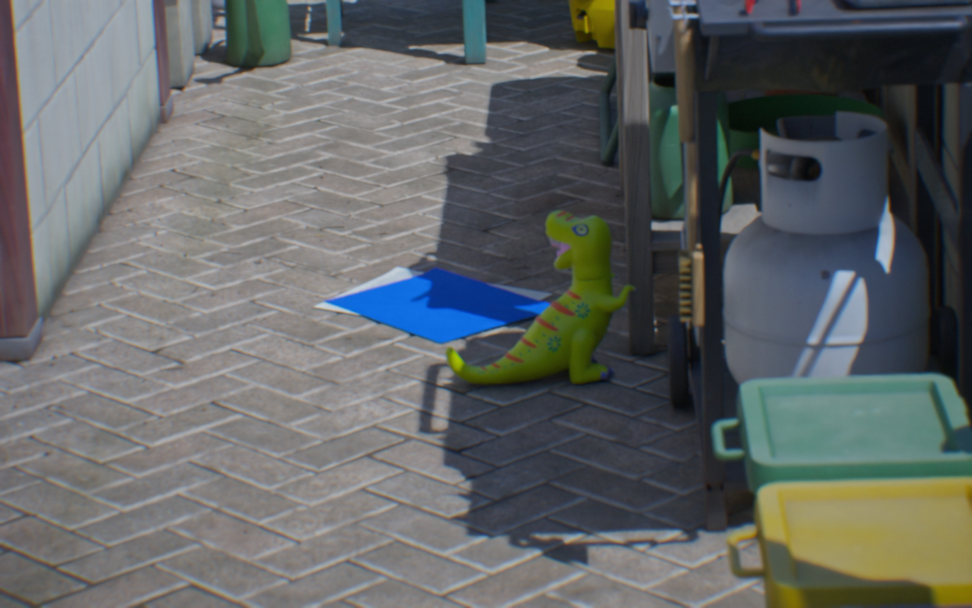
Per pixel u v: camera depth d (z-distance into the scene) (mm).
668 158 5032
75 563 4170
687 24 3863
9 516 4364
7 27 5005
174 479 4490
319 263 5614
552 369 4847
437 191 6103
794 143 4229
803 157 4337
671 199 5047
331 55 7467
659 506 4314
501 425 4672
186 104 6980
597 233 4829
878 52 4005
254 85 7152
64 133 5565
